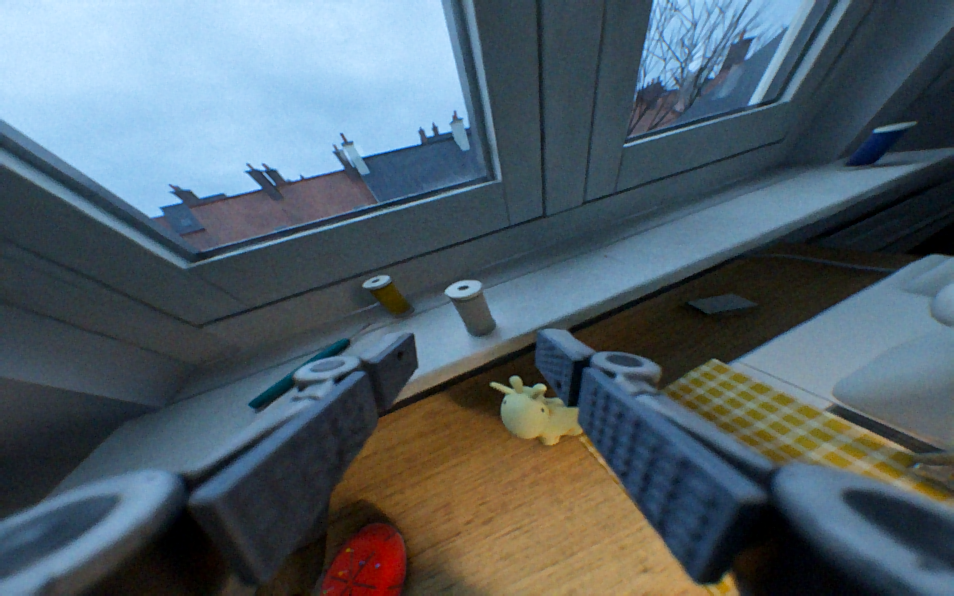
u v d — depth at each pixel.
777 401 0.149
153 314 0.186
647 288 0.193
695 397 0.171
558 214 0.278
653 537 0.157
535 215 0.267
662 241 0.243
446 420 0.265
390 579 0.150
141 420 0.178
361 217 0.206
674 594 0.136
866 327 0.186
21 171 0.122
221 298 0.198
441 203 0.216
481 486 0.203
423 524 0.190
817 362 0.171
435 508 0.197
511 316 0.188
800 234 0.525
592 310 0.181
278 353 0.219
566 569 0.153
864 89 0.301
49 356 0.154
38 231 0.136
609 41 0.181
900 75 0.279
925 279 0.198
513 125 0.195
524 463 0.211
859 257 0.344
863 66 0.293
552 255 0.274
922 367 0.079
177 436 0.155
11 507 0.199
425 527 0.188
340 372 0.055
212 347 0.224
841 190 0.253
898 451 0.119
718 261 0.213
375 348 0.073
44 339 0.156
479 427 0.249
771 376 0.171
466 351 0.164
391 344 0.078
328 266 0.215
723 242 0.214
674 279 0.202
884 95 0.293
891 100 0.296
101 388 0.166
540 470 0.204
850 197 0.237
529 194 0.245
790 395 0.149
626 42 0.186
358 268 0.228
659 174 0.299
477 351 0.162
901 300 0.200
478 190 0.221
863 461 0.120
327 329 0.239
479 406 0.271
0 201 0.124
